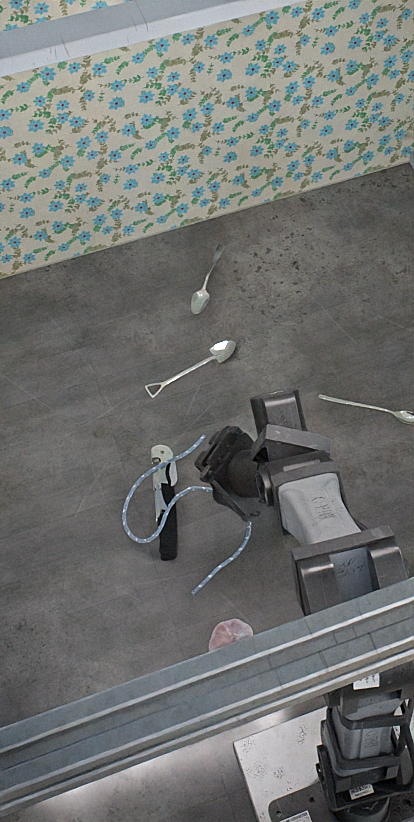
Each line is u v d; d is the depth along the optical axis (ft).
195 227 6.048
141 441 5.166
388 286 5.724
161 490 4.923
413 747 3.390
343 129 5.944
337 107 5.809
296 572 3.180
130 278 5.825
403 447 5.093
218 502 4.608
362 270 5.802
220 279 5.797
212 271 5.836
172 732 1.714
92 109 5.255
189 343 5.530
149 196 5.801
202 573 4.723
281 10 5.221
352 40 5.510
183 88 5.356
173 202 5.895
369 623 1.828
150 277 5.824
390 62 5.708
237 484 4.238
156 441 5.163
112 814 4.110
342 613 1.818
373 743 3.475
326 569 3.118
